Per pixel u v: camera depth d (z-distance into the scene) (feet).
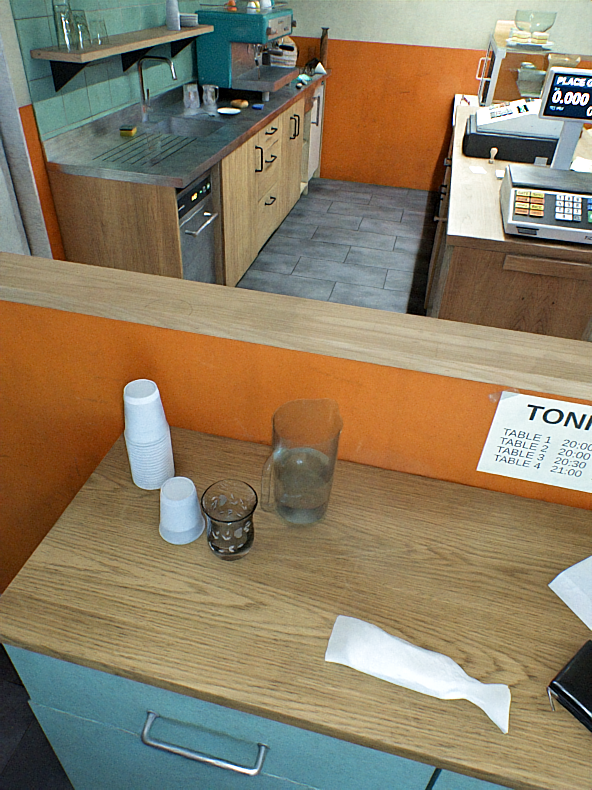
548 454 2.961
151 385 2.834
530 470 3.051
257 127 10.099
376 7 14.511
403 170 16.672
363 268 12.320
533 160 8.420
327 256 12.746
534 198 6.058
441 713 2.215
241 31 10.966
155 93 10.332
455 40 14.515
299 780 2.599
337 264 12.429
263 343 2.943
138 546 2.780
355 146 16.604
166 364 3.243
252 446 3.385
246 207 10.543
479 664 2.378
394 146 16.347
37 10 7.069
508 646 2.447
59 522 2.876
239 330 2.931
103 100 8.787
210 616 2.501
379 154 16.573
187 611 2.515
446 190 9.826
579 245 5.957
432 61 14.903
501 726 2.127
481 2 13.935
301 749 2.391
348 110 16.084
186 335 3.085
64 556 2.716
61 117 7.883
